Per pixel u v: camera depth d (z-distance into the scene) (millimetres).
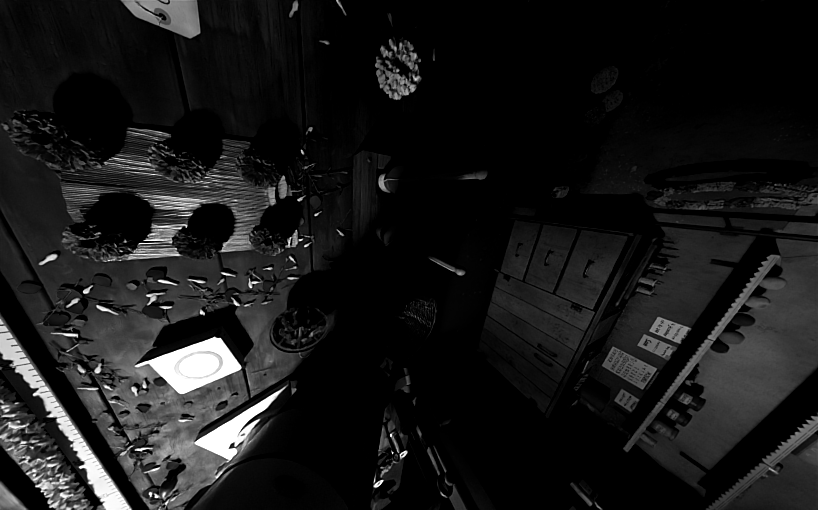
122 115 217
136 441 329
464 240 1539
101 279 250
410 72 304
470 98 1162
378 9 287
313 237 350
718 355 1076
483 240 1643
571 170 1353
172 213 258
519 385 1653
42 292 234
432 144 396
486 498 1064
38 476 262
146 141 228
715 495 1016
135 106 219
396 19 301
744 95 974
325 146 314
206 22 222
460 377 1795
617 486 1163
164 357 282
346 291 418
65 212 221
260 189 291
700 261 1109
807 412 826
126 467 338
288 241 331
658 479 1213
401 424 540
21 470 268
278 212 307
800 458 908
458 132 414
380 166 304
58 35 186
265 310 356
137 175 234
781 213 914
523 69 1262
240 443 394
